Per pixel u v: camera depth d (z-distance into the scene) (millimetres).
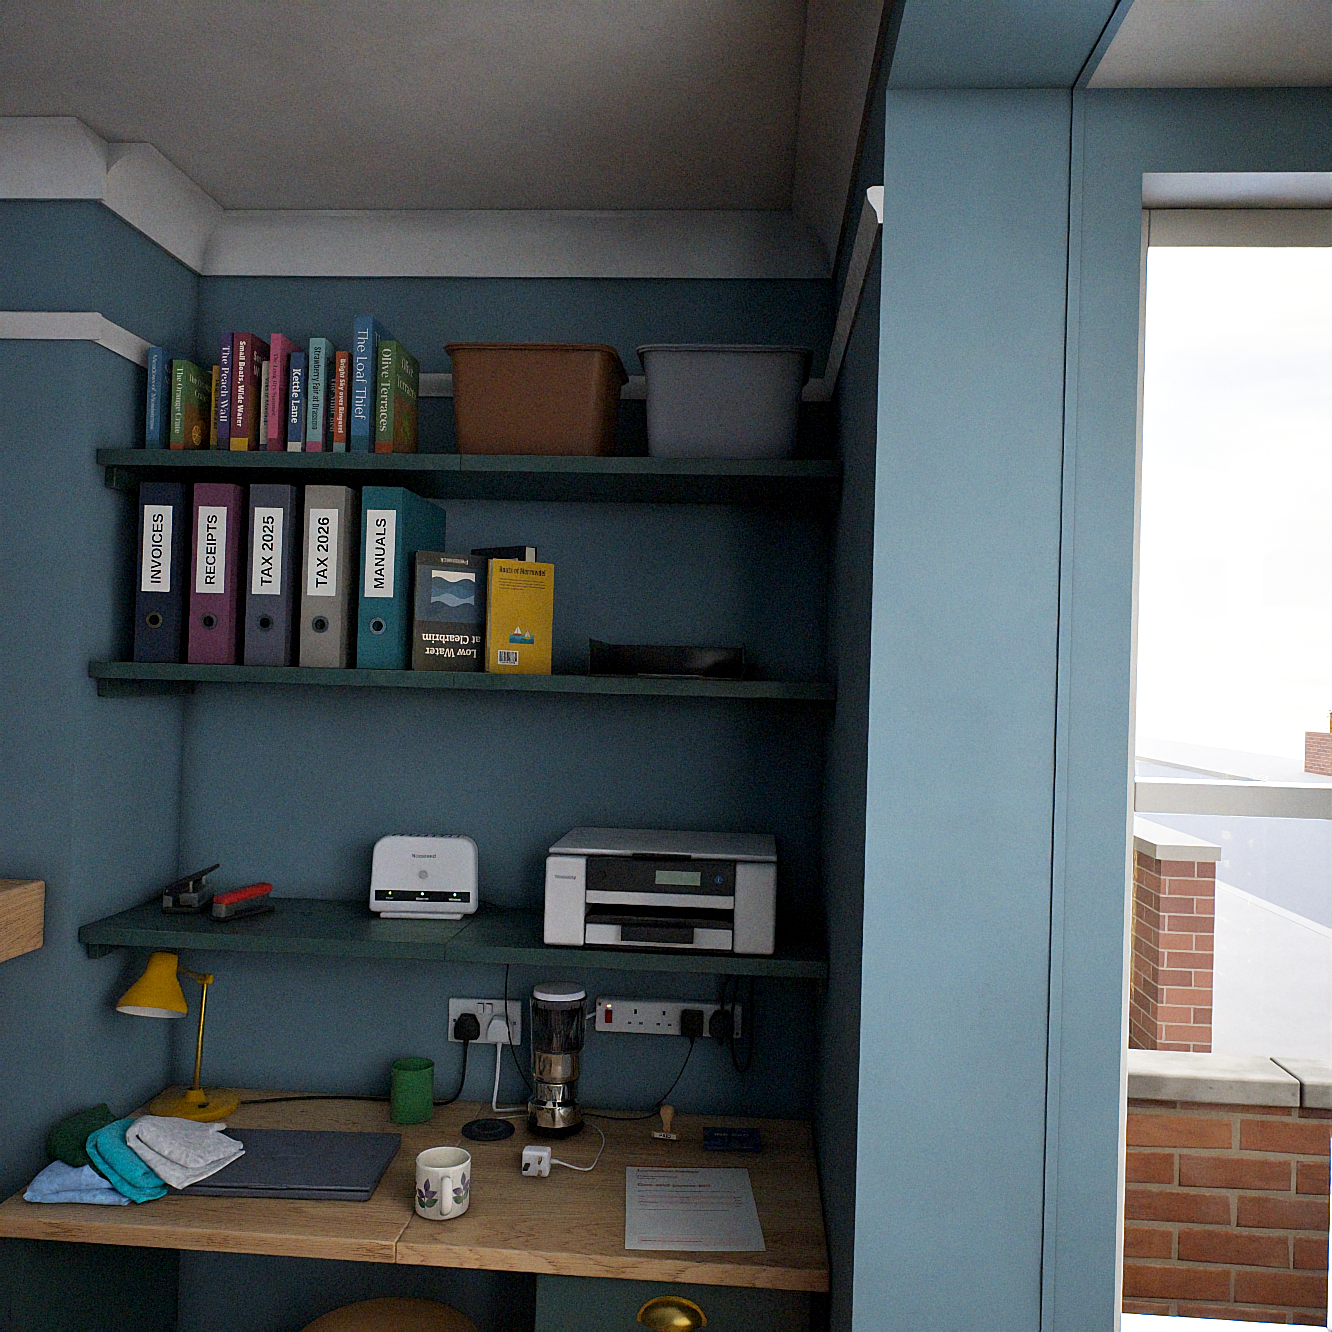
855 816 1526
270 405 2078
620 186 2122
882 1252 1373
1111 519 1366
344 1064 2338
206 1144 1956
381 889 2176
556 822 2315
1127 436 1367
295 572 2059
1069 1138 1359
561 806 2315
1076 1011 1361
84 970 2042
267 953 2353
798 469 1942
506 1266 1724
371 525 2013
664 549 2308
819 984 1957
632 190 2137
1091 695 1365
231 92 1816
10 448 2009
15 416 2009
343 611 2026
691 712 2299
